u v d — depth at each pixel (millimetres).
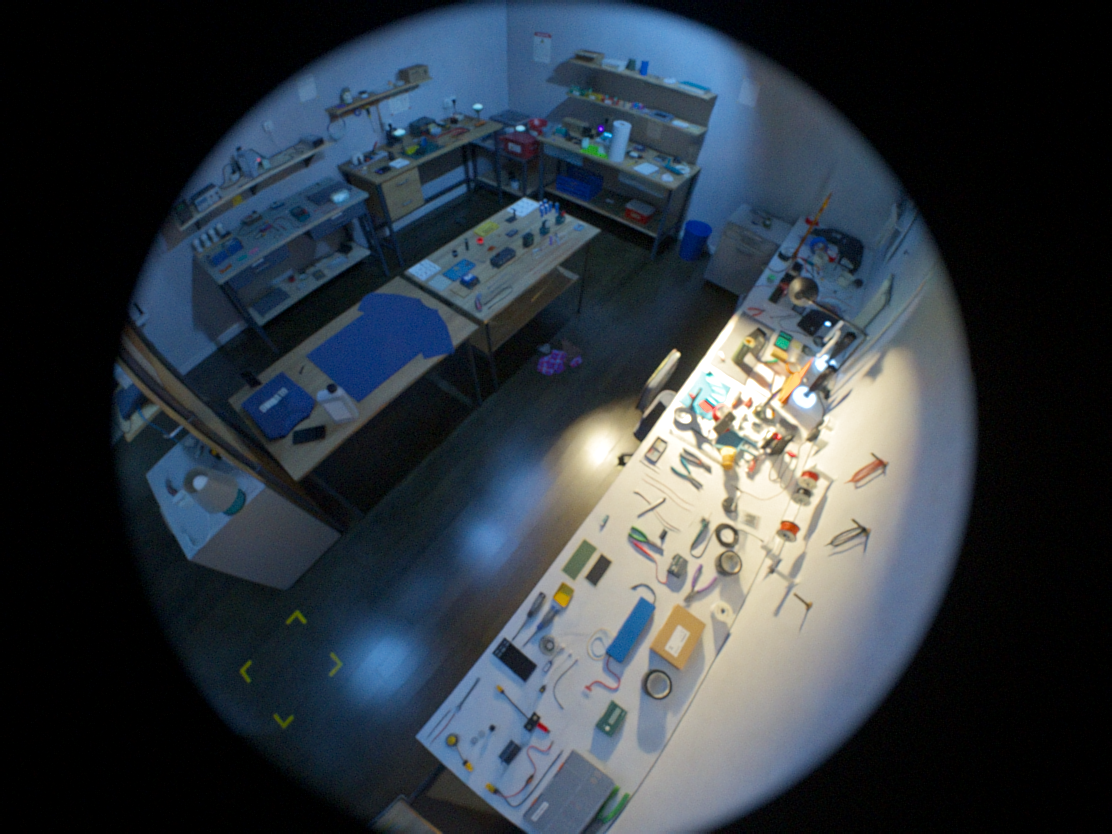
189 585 2001
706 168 3211
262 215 2625
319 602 2024
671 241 3847
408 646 1938
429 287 2244
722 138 2940
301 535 1903
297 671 1832
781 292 2275
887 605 691
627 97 3162
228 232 2437
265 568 1791
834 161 2498
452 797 1357
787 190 2904
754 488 1665
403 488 2394
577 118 3604
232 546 1532
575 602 1410
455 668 1895
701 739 1012
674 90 2880
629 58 2809
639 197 3839
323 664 1863
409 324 2077
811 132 2458
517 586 2120
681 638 1308
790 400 1923
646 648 1332
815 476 1325
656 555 1507
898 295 1637
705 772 868
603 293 3382
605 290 3404
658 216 3696
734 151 2957
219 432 1452
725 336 2139
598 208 3720
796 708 747
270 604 1997
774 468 1718
